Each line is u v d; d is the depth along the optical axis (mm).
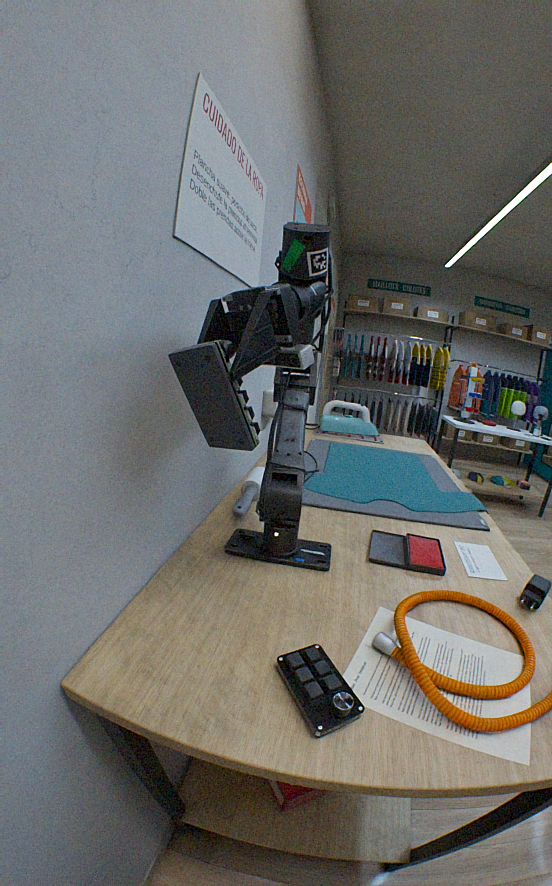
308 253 333
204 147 355
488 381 3989
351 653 350
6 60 71
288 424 568
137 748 319
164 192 316
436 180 1932
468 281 3966
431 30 572
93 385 294
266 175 643
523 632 344
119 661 302
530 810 209
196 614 395
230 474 785
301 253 334
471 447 4730
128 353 340
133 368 355
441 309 4210
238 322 371
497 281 3842
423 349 4060
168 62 210
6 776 159
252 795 564
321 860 488
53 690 249
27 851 138
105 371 308
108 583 354
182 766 627
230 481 793
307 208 1192
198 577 469
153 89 216
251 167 537
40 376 225
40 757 209
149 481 430
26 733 200
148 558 447
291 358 385
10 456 207
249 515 674
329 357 3591
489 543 608
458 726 243
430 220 2705
